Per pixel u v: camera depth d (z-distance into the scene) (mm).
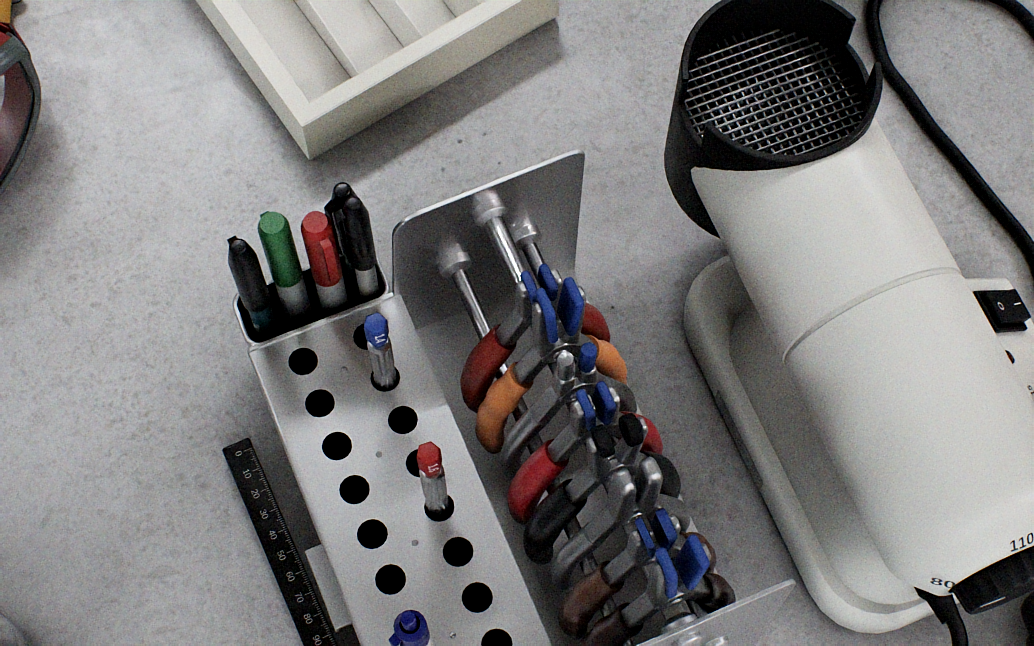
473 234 678
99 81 830
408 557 660
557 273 614
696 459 760
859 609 710
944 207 809
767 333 709
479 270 713
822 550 720
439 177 812
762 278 670
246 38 801
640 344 780
